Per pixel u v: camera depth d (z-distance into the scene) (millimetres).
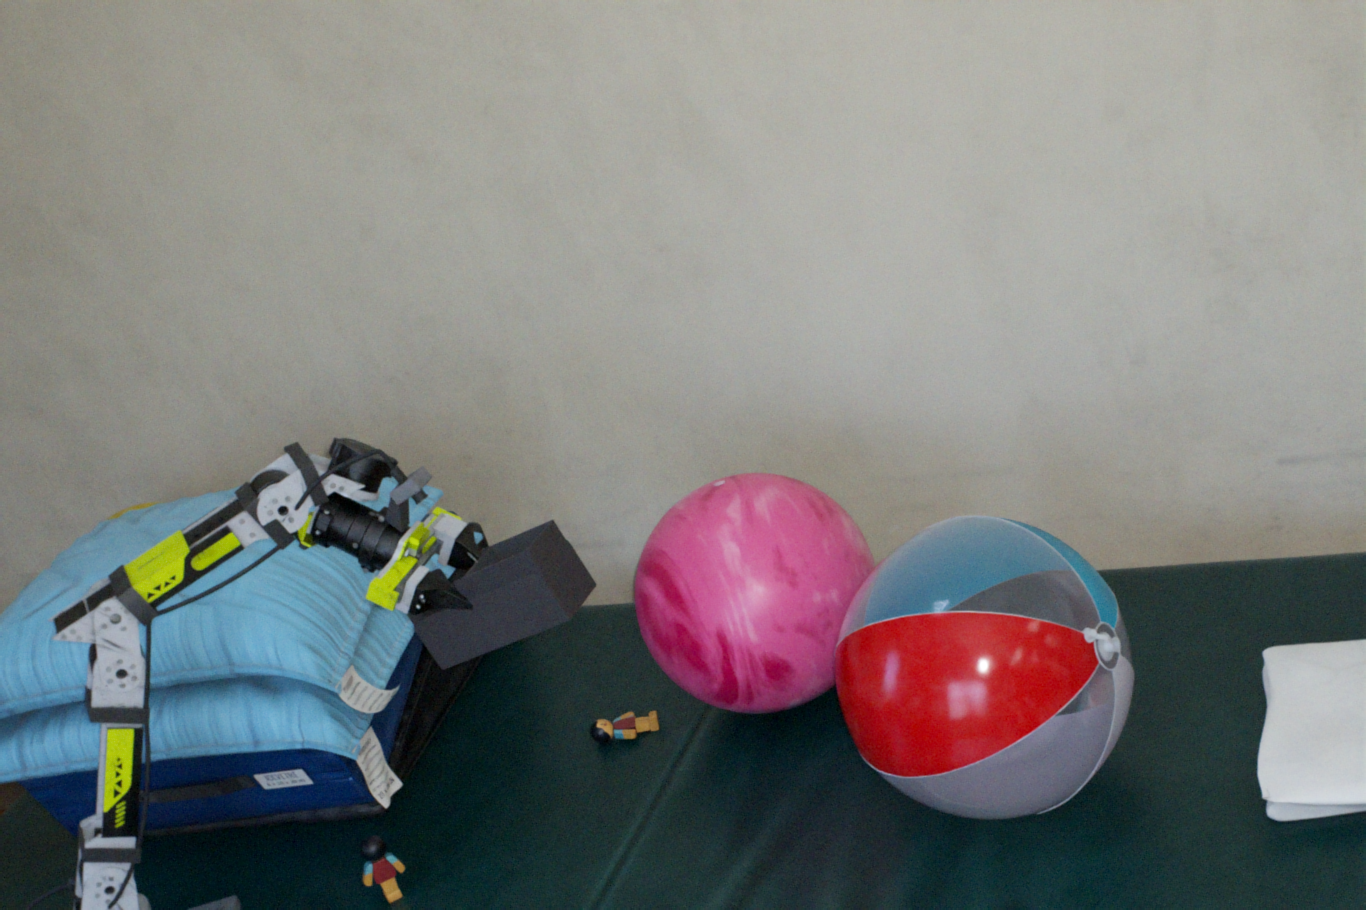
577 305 2839
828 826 2198
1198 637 2332
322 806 2472
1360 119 2357
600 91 2640
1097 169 2491
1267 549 2718
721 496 2308
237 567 2345
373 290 2933
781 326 2756
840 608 2287
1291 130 2390
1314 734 2038
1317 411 2582
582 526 3061
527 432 2992
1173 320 2573
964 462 2788
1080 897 1975
